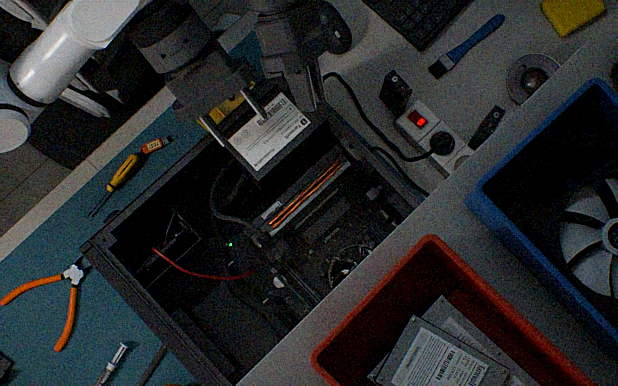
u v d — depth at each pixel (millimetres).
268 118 1287
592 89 812
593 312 762
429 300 835
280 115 1288
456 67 1478
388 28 1489
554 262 811
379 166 1261
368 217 1407
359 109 1455
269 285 1389
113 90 1917
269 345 1397
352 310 762
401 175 1447
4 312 1406
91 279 1415
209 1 2388
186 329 1251
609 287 791
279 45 1056
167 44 1113
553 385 822
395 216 1354
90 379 1389
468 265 768
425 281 837
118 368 1392
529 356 826
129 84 2018
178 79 1156
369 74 1475
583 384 762
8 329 1402
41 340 1399
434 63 1470
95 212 1433
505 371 787
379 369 797
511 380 796
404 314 832
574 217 825
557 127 863
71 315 1397
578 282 787
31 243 1424
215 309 1406
